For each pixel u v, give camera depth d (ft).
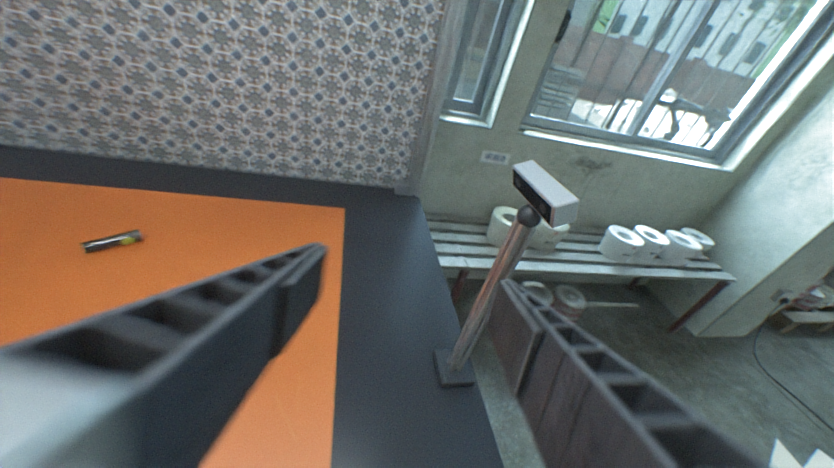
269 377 1.466
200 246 2.037
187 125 2.589
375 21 2.378
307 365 1.551
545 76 4.711
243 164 2.864
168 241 2.012
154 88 2.396
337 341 1.698
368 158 3.036
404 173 3.201
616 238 5.187
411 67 2.613
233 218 2.334
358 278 2.116
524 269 4.604
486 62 4.562
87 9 2.068
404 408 1.488
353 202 2.889
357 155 2.998
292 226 2.408
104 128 2.500
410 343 1.788
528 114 5.032
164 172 2.626
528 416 0.238
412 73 2.643
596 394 0.172
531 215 1.083
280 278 0.223
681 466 0.165
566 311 6.106
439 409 1.520
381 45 2.480
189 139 2.657
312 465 1.231
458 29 2.392
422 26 2.450
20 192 2.079
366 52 2.492
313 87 2.579
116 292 1.647
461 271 4.463
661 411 0.179
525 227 1.114
